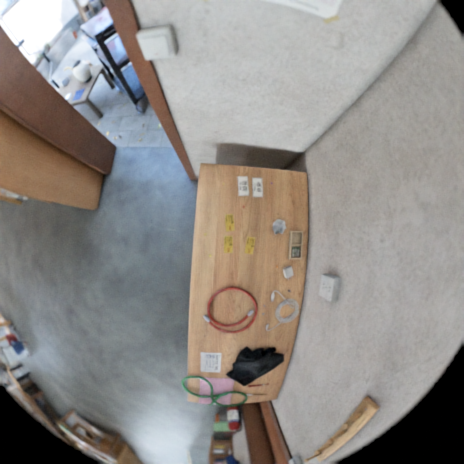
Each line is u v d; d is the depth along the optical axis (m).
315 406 0.246
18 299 1.130
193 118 0.674
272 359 0.588
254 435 0.494
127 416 0.818
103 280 1.363
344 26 0.206
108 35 0.827
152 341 1.241
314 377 0.366
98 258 1.410
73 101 1.339
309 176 0.794
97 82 1.901
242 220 0.764
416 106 0.182
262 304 0.681
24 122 0.514
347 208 0.489
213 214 0.768
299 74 0.395
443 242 0.114
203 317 0.654
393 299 0.215
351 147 0.473
